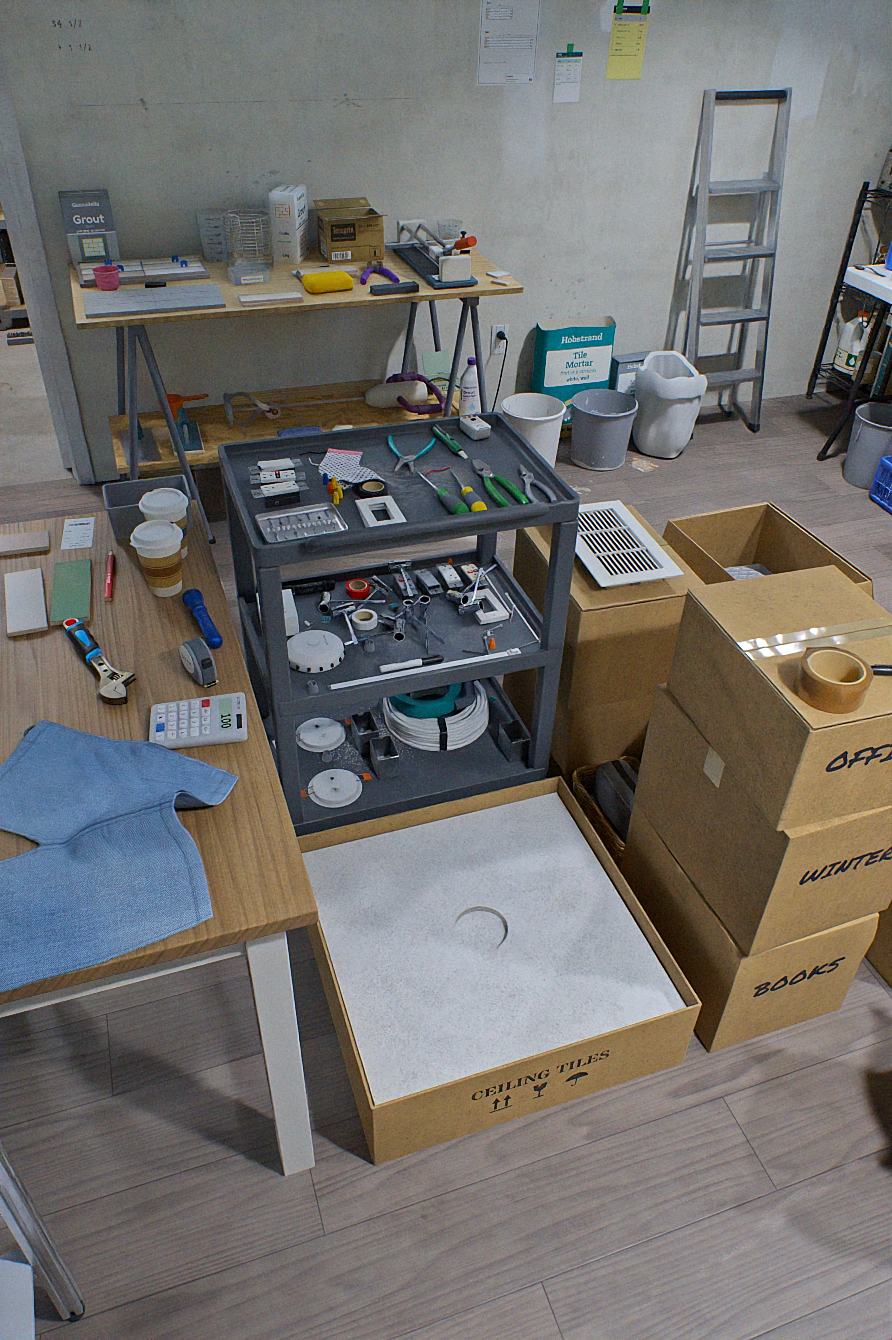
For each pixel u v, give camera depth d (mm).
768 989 1818
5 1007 1222
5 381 4452
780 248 4074
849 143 3894
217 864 1285
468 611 2169
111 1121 1769
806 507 3688
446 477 1960
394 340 3760
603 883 2033
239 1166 1711
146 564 1726
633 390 4126
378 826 2114
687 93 3566
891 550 3450
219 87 3075
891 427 3631
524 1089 1731
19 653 1632
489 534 2316
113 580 1814
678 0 3367
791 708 1437
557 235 3724
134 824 1261
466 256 3057
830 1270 1603
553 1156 1739
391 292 3032
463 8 3167
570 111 3469
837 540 3497
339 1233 1629
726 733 1629
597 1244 1626
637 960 1885
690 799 1787
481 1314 1540
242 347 3585
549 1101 1792
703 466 3941
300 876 1272
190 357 3544
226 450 2006
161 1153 1726
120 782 1394
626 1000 1815
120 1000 1963
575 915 1966
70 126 3008
